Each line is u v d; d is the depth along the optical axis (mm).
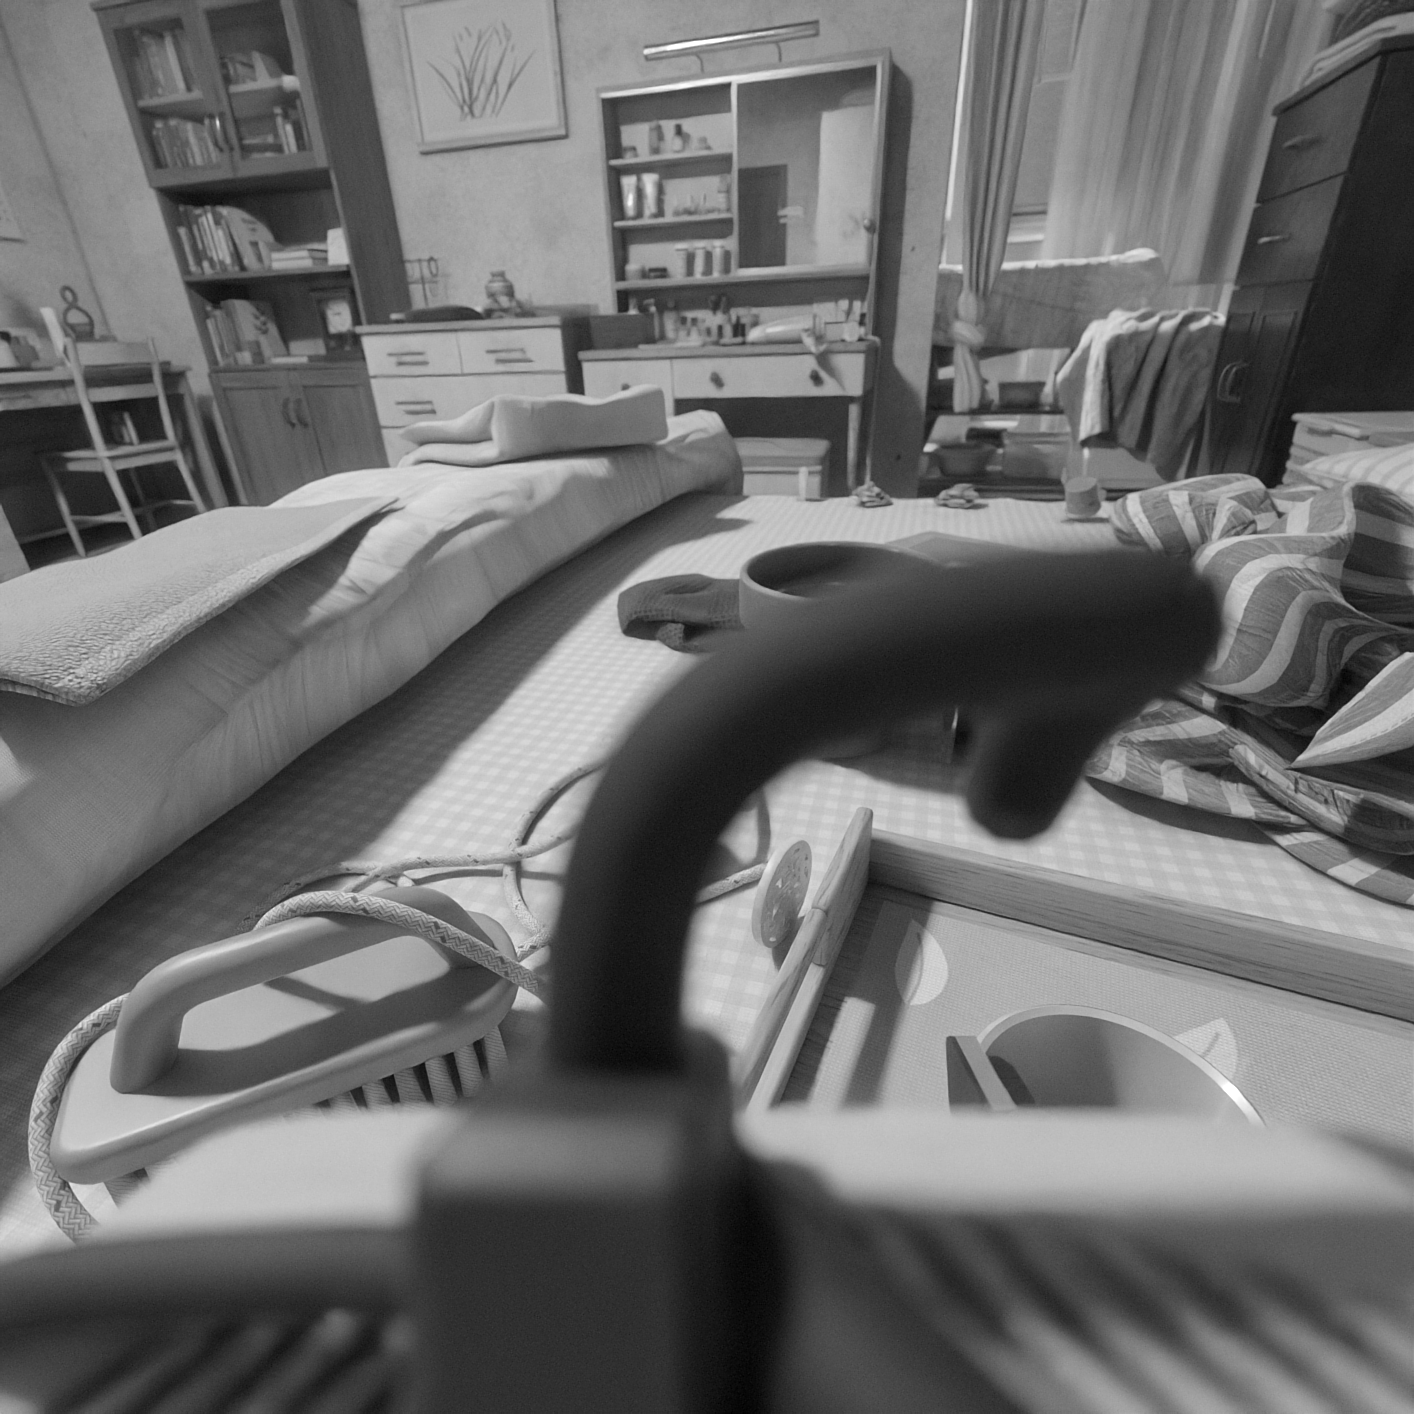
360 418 3061
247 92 2653
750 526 1172
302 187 2956
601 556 1048
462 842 464
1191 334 2549
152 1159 245
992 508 1219
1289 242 2020
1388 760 416
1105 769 462
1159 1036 220
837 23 2338
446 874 437
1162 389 2656
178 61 2697
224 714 417
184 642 429
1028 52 2315
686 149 2588
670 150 2603
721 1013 341
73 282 3437
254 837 475
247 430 3244
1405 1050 299
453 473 919
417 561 617
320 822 483
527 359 2638
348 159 2720
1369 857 411
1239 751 453
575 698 645
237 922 407
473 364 2703
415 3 2620
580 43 2552
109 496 3678
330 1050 268
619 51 2530
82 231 3411
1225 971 336
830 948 332
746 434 2976
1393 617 481
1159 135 3197
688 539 1116
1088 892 348
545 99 2645
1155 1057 222
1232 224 2452
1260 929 321
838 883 329
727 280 2624
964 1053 180
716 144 2557
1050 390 3780
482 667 710
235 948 259
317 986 295
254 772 473
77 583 524
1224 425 2337
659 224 2676
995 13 2387
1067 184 3351
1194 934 335
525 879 430
